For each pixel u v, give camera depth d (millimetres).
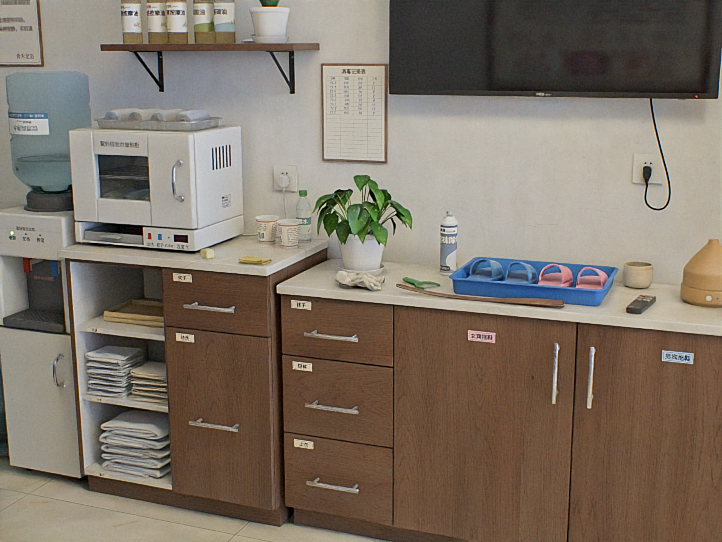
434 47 2972
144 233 3116
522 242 3063
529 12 2847
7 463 3630
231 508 3197
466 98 3035
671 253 2904
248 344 2982
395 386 2873
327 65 3172
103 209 3152
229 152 3210
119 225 3392
